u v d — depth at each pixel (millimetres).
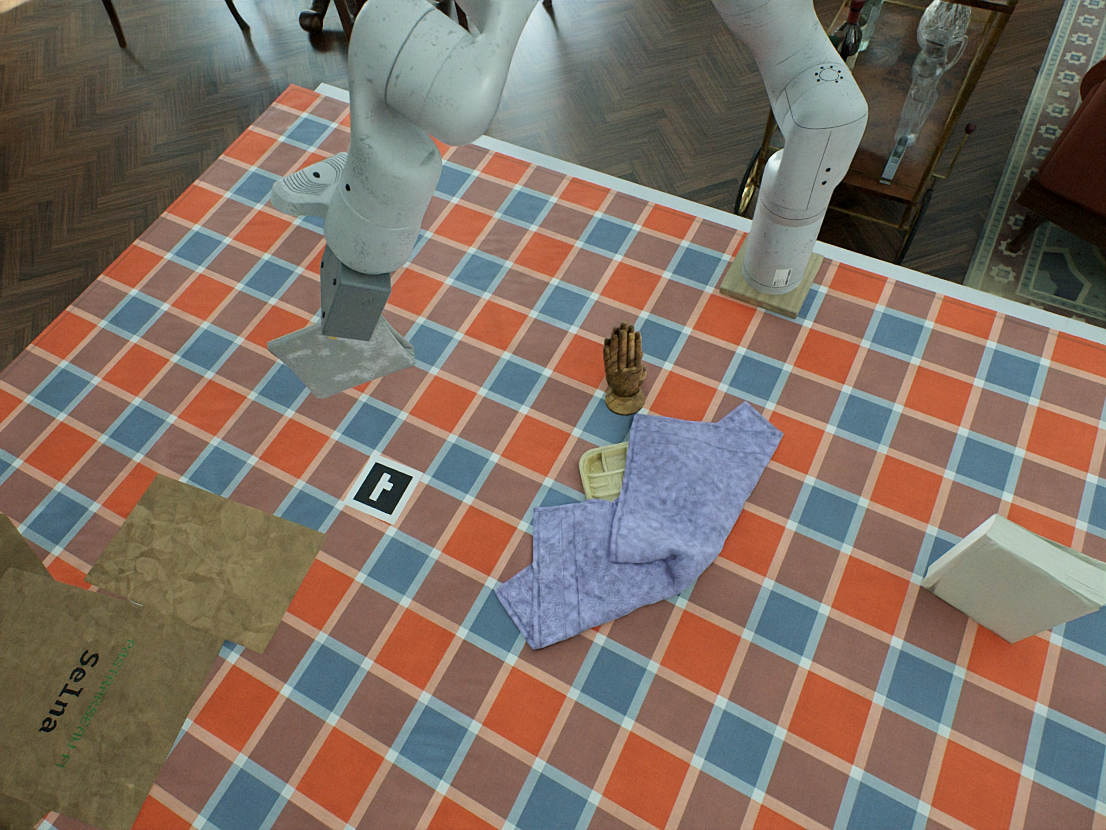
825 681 843
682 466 956
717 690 846
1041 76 2448
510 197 1245
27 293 2326
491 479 995
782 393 1026
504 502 978
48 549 994
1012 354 1029
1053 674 830
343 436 1045
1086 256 2091
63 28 2995
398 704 865
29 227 2466
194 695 886
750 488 949
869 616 874
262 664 899
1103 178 1731
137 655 914
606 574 895
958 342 1044
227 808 826
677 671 859
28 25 3020
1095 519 910
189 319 1168
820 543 920
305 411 1069
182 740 864
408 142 542
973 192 2242
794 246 996
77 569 977
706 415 1018
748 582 903
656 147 2437
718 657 863
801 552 916
